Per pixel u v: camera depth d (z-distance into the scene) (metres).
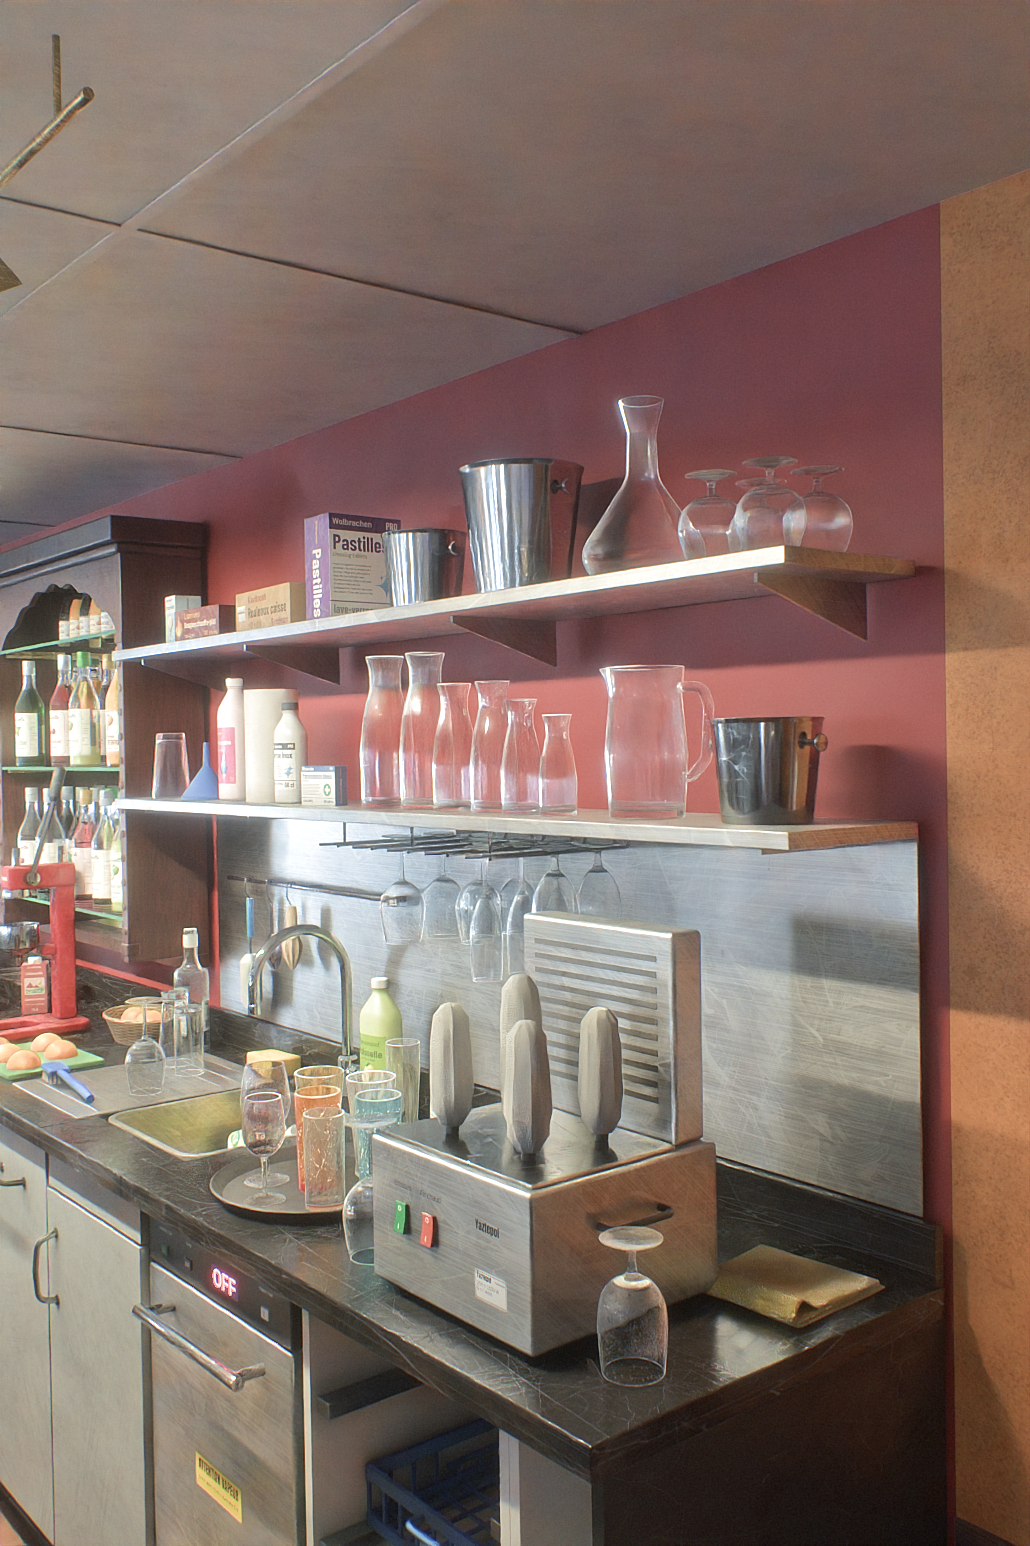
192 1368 2.159
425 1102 2.637
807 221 1.819
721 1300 1.734
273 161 1.604
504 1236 1.583
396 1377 1.949
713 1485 1.495
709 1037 2.075
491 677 2.510
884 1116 1.831
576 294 2.098
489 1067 2.503
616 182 1.681
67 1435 2.558
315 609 2.546
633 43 1.347
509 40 1.338
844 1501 1.639
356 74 1.400
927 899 1.799
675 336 2.129
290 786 2.675
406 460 2.706
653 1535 1.437
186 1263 2.156
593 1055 1.709
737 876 2.024
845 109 1.497
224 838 3.298
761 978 1.992
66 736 3.644
